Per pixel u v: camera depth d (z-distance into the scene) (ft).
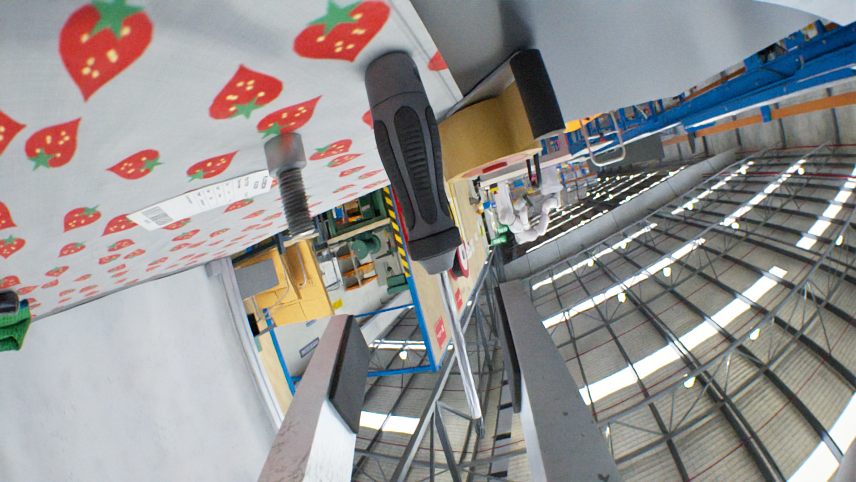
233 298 2.545
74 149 0.215
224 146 0.539
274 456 0.200
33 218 0.211
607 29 0.522
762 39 0.440
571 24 0.493
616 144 16.090
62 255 0.427
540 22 0.475
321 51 0.392
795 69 1.938
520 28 0.490
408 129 0.454
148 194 0.525
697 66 0.818
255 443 2.424
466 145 0.858
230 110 0.426
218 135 0.483
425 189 0.476
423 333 8.819
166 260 1.366
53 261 0.404
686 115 7.587
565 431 0.172
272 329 6.500
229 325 2.615
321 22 0.328
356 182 1.556
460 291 13.574
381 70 0.456
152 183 0.492
